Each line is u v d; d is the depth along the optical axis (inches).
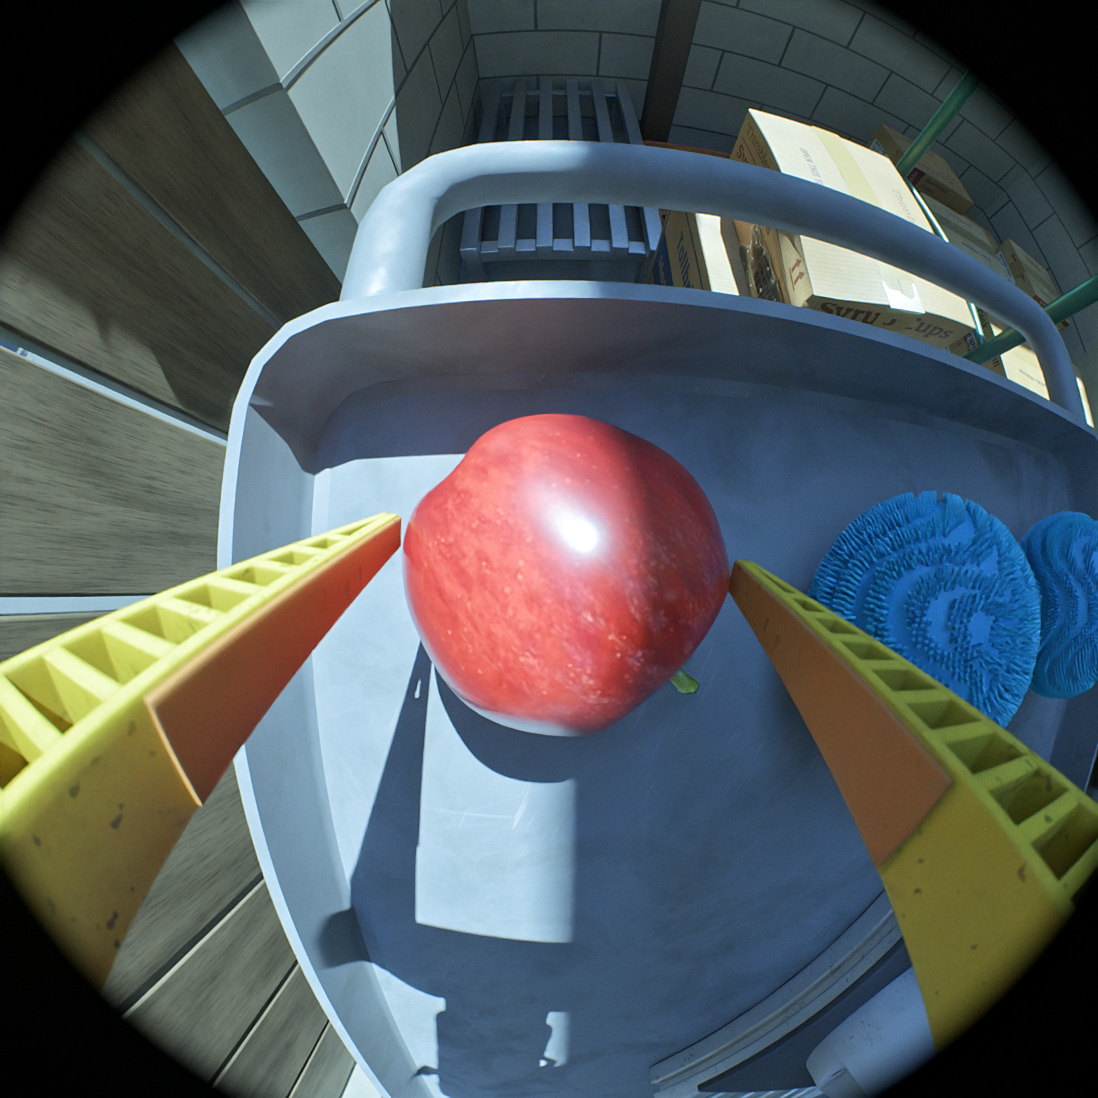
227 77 5.30
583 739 5.61
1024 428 5.27
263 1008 7.52
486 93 36.29
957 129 20.40
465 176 4.55
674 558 2.97
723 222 19.33
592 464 3.15
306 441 5.59
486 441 3.48
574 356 5.55
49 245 3.02
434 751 5.60
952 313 12.15
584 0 20.36
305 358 4.68
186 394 10.03
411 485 5.84
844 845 5.42
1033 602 2.72
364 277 4.31
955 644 2.90
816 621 2.55
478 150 4.39
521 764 5.59
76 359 5.33
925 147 10.37
